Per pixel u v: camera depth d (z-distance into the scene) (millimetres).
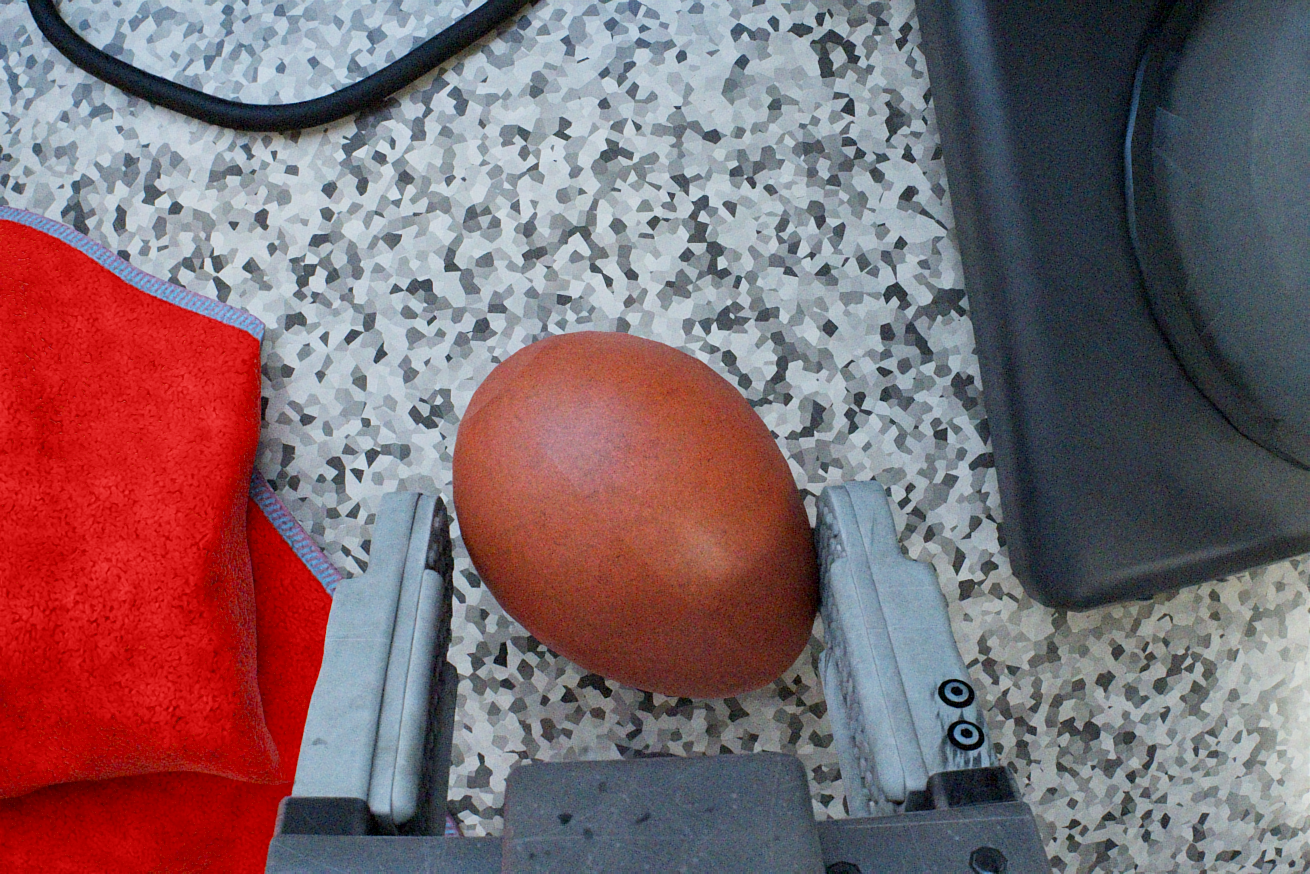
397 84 231
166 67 229
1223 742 259
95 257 223
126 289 224
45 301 211
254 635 215
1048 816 254
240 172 231
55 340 208
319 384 233
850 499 204
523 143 239
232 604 206
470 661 237
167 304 225
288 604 226
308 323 233
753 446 200
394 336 236
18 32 224
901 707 164
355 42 234
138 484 200
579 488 183
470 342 238
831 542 202
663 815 109
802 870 105
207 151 230
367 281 235
